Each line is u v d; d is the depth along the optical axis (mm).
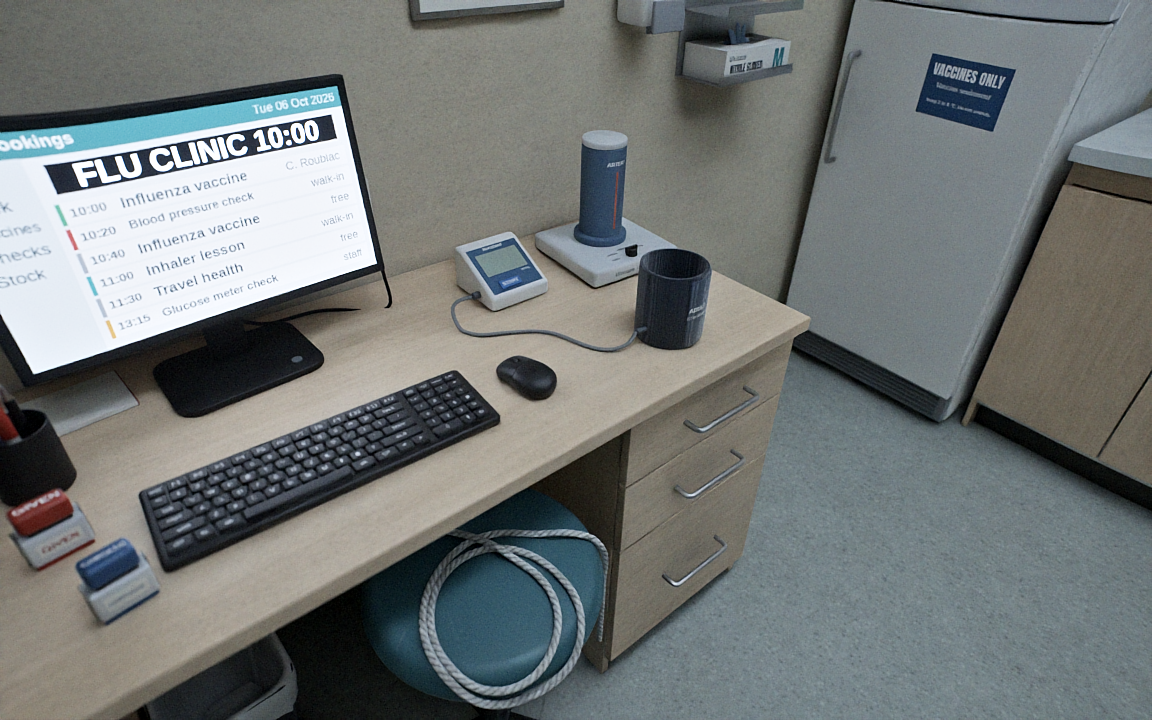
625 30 1461
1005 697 1442
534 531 1056
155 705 1085
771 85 1871
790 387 2322
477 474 901
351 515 839
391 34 1145
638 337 1183
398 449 912
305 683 1423
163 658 679
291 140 986
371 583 990
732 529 1529
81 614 718
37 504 742
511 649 909
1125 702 1458
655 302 1117
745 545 1756
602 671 1456
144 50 937
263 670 1313
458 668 887
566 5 1339
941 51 1749
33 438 804
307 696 1401
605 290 1326
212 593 742
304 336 1140
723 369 1133
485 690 875
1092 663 1519
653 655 1498
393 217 1297
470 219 1413
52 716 638
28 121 790
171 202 907
